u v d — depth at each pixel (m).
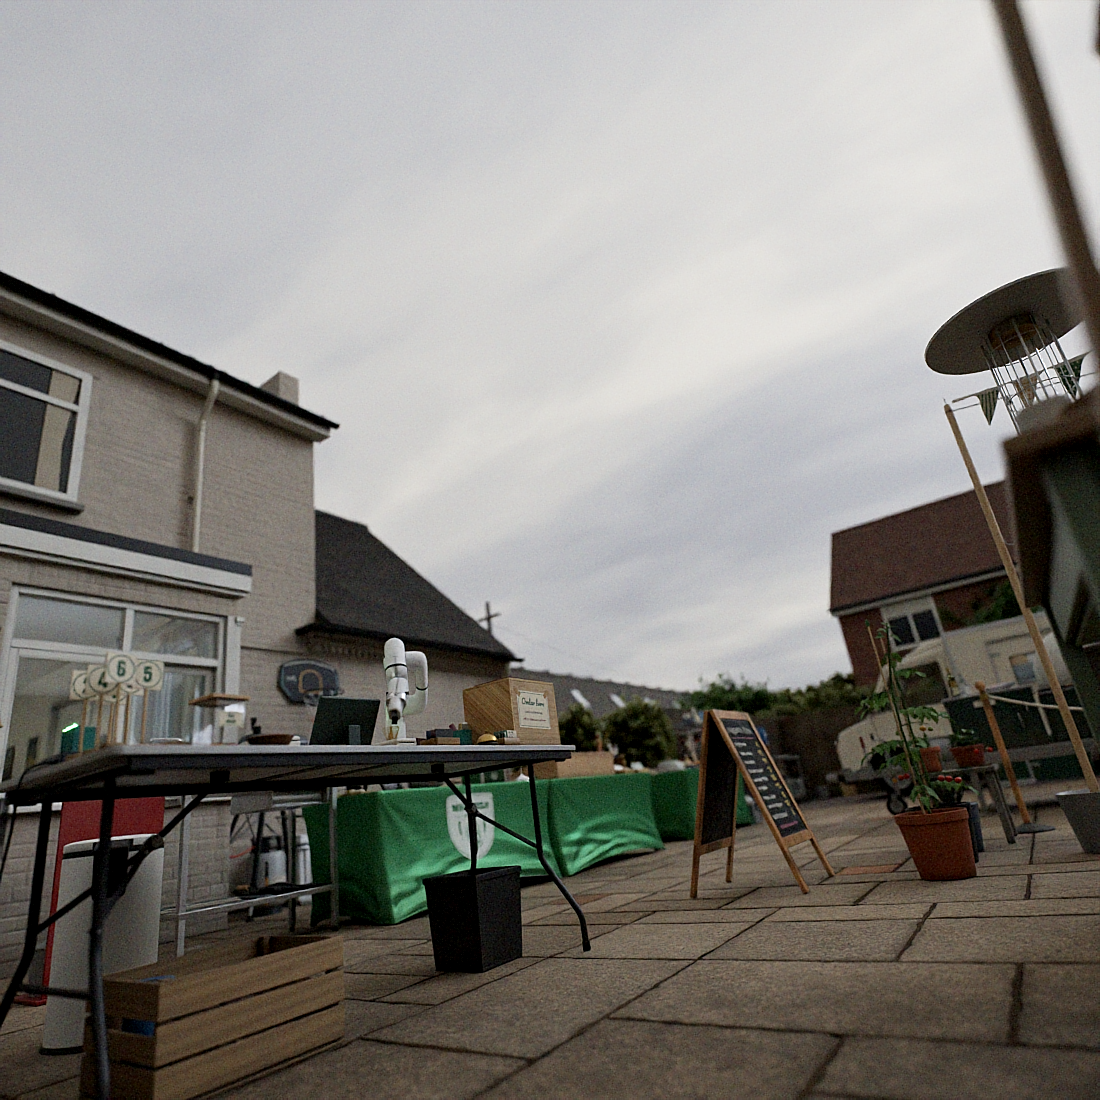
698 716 10.716
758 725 14.019
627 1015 1.708
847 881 3.305
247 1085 1.557
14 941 3.716
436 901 2.558
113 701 1.721
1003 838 4.112
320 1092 1.451
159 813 3.365
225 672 5.199
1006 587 15.718
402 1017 1.950
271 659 6.870
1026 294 2.318
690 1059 1.373
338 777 2.649
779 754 14.574
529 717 2.705
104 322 6.139
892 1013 1.478
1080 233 0.490
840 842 5.168
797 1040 1.397
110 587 4.702
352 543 10.971
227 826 4.849
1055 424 0.806
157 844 1.746
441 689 8.732
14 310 5.746
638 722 9.987
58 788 1.696
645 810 6.597
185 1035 1.486
